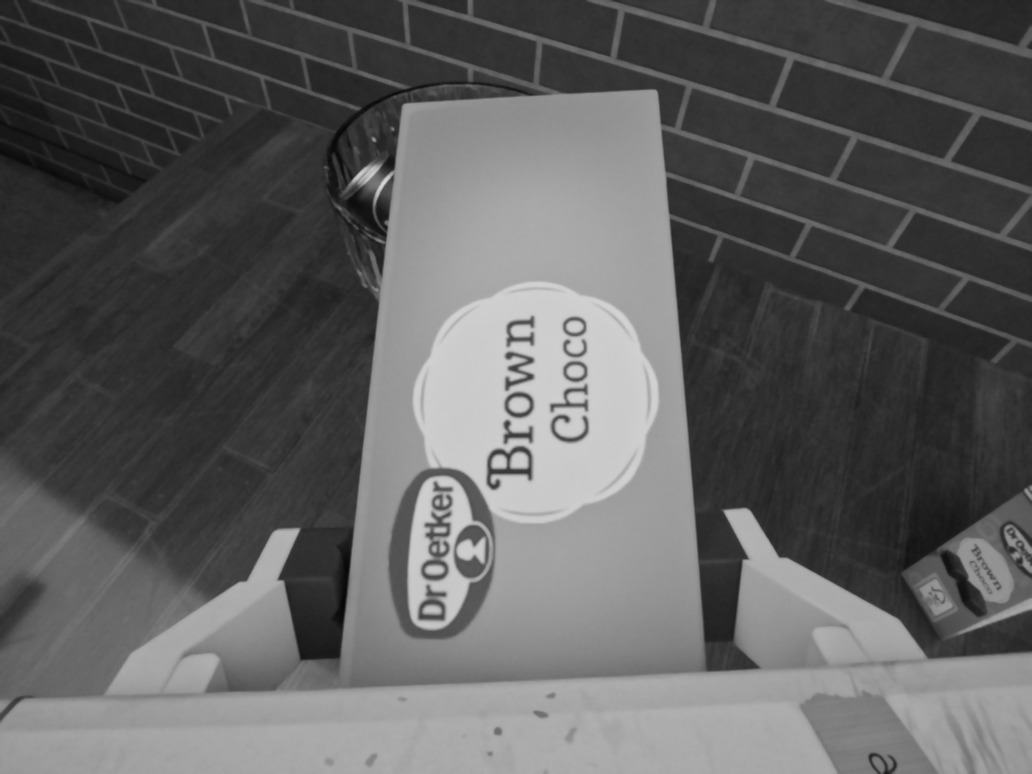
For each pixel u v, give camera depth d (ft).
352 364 2.267
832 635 0.308
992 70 2.429
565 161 0.484
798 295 2.559
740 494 2.052
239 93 4.361
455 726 0.242
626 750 0.230
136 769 0.229
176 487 1.974
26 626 1.722
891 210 2.994
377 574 0.380
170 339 2.291
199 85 4.479
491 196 0.478
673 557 0.369
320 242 2.599
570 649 0.355
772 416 2.227
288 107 4.254
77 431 2.065
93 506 1.925
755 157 3.104
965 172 2.732
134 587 1.797
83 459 2.011
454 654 0.360
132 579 1.809
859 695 0.247
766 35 2.696
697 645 0.351
